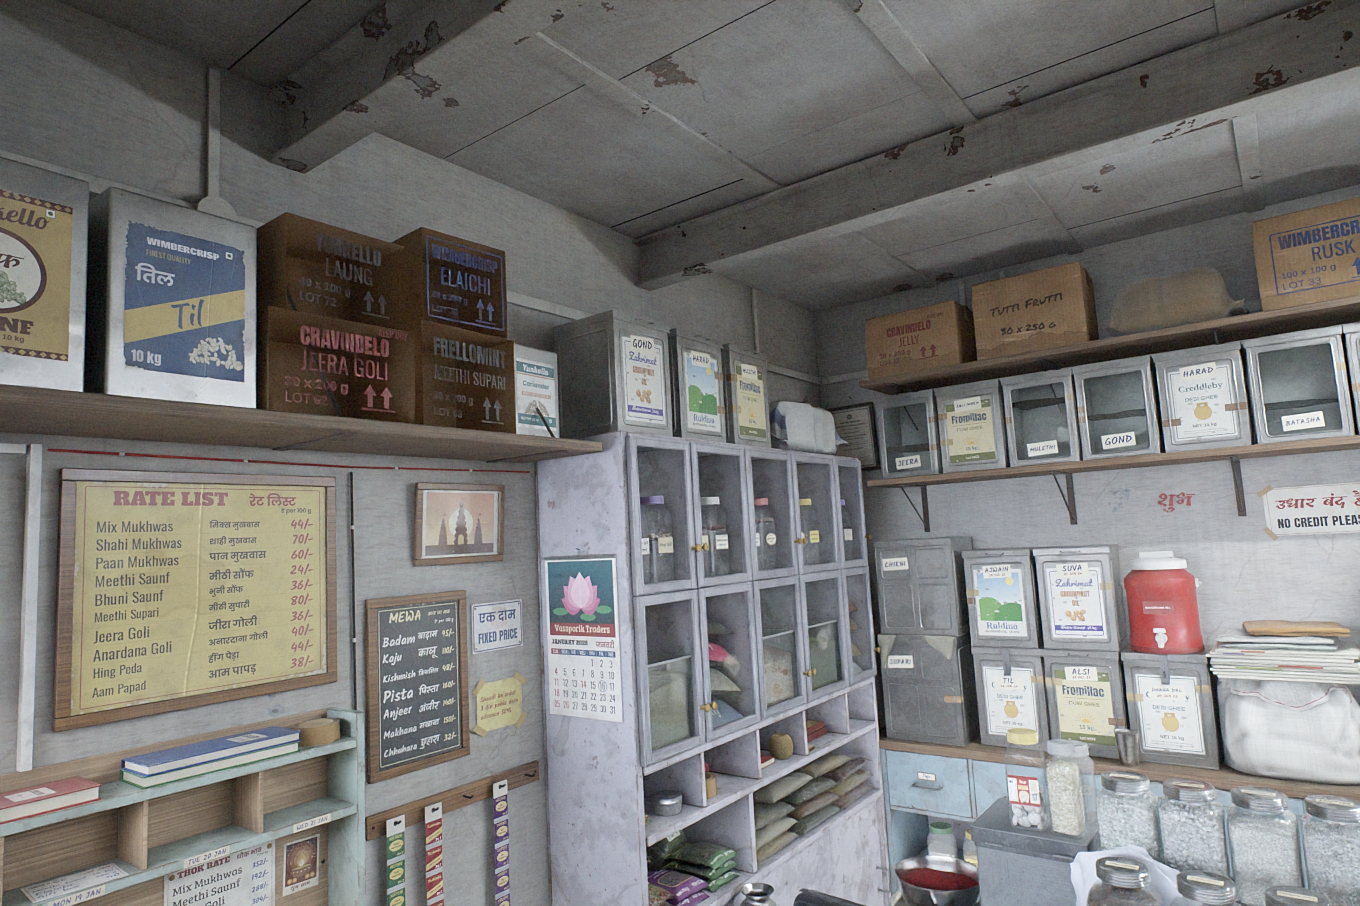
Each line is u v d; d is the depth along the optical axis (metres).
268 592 1.654
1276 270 2.520
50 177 1.225
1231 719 2.520
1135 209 2.747
